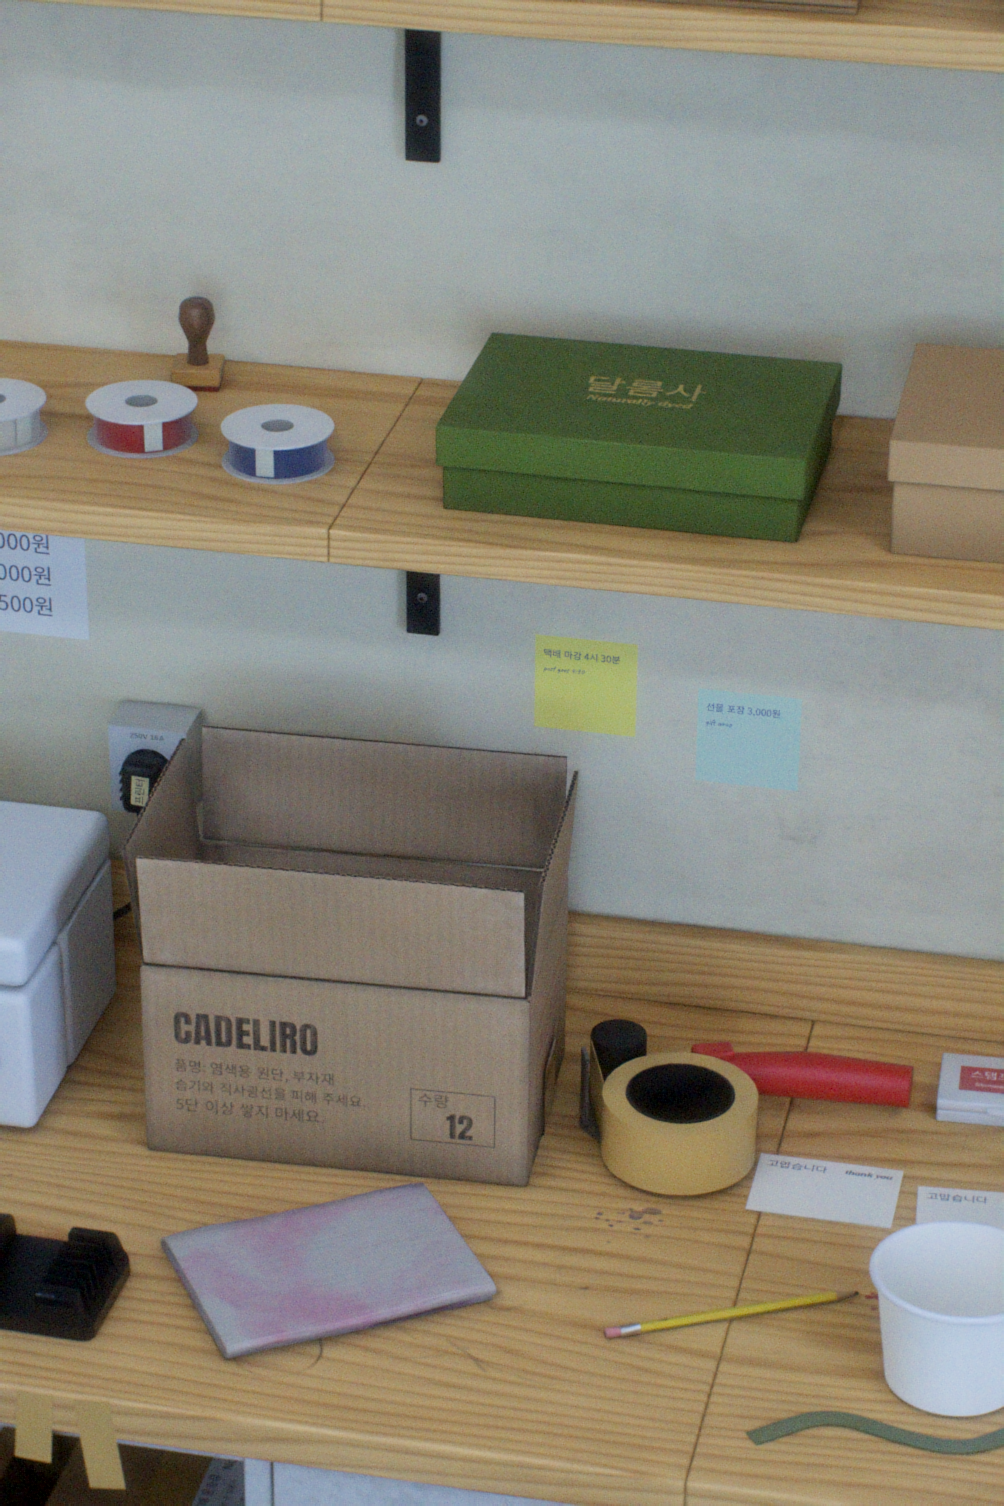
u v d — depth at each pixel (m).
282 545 2.489
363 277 2.691
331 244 2.684
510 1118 2.638
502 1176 2.662
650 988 2.879
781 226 2.609
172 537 2.504
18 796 2.947
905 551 2.451
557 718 2.812
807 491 2.459
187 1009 2.640
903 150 2.566
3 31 2.663
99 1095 2.763
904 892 2.822
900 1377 2.443
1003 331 2.609
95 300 2.742
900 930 2.837
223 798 2.767
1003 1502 2.365
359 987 2.610
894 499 2.436
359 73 2.623
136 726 2.846
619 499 2.478
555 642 2.784
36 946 2.666
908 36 2.249
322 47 2.620
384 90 2.624
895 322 2.623
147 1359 2.486
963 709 2.745
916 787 2.781
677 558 2.444
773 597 2.432
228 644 2.847
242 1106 2.670
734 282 2.634
